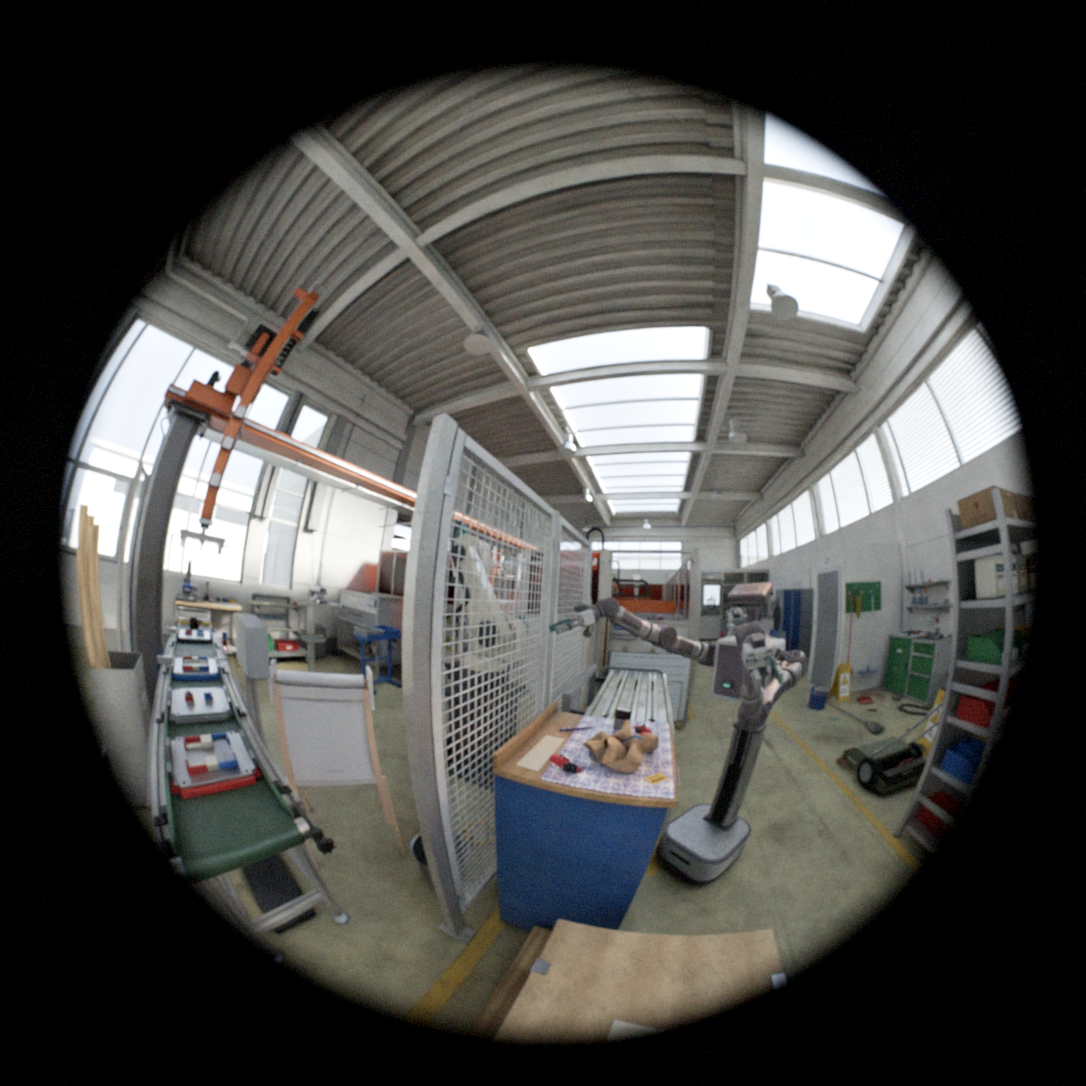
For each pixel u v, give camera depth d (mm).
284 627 3332
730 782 921
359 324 3167
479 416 6513
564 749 767
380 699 2885
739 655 952
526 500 1175
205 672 548
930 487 1353
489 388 5352
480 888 599
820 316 1942
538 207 1613
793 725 2065
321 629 3833
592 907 426
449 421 665
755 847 720
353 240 1544
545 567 1374
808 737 1705
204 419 926
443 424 645
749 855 678
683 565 4518
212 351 1378
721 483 9130
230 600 2332
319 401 3659
